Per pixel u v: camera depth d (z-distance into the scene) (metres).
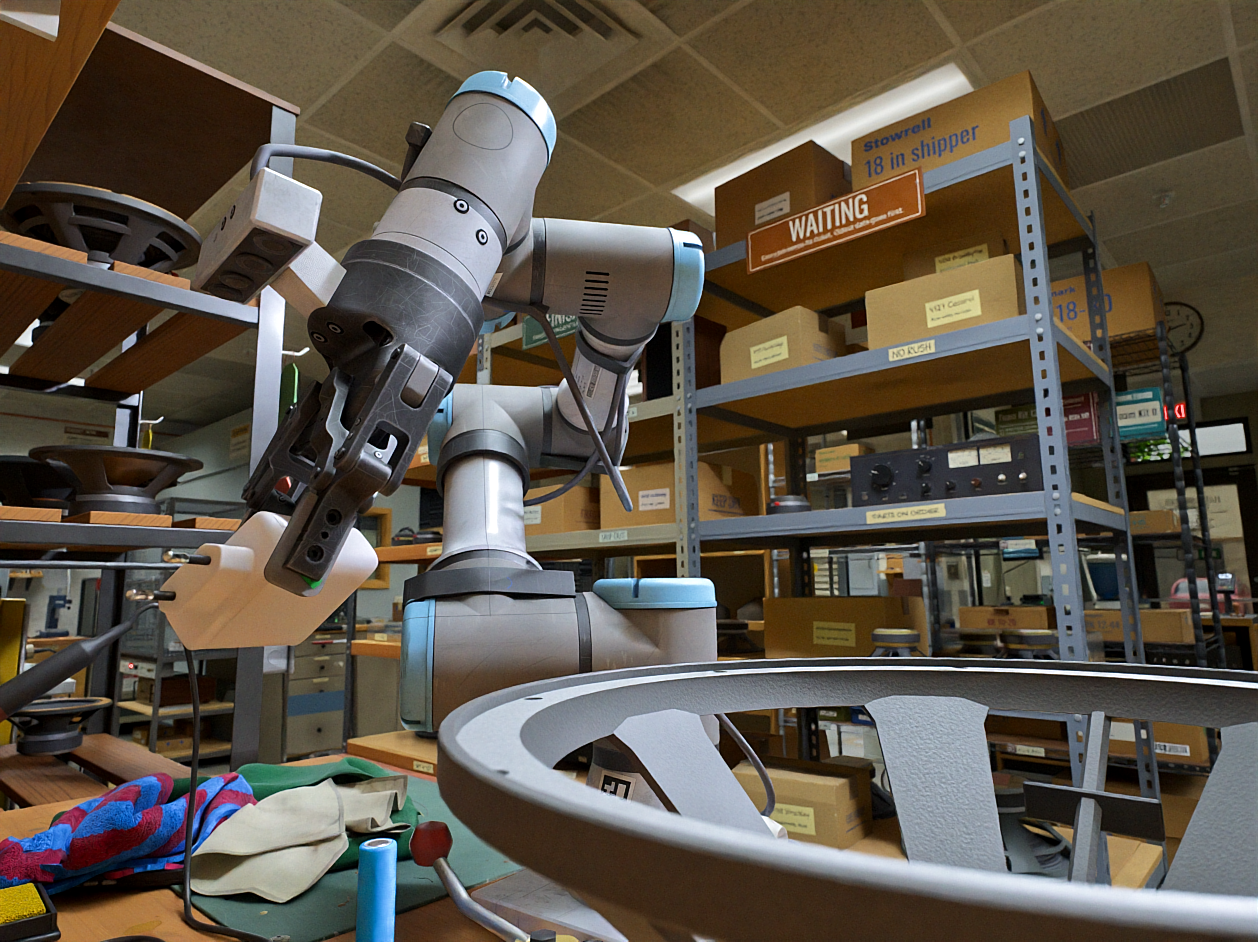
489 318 0.522
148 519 0.970
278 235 0.311
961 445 1.729
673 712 0.315
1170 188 3.204
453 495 0.604
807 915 0.092
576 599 0.528
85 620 6.551
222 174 1.333
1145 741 1.818
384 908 0.435
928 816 0.301
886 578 8.586
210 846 0.576
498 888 0.518
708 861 0.100
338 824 0.621
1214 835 0.253
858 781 1.846
